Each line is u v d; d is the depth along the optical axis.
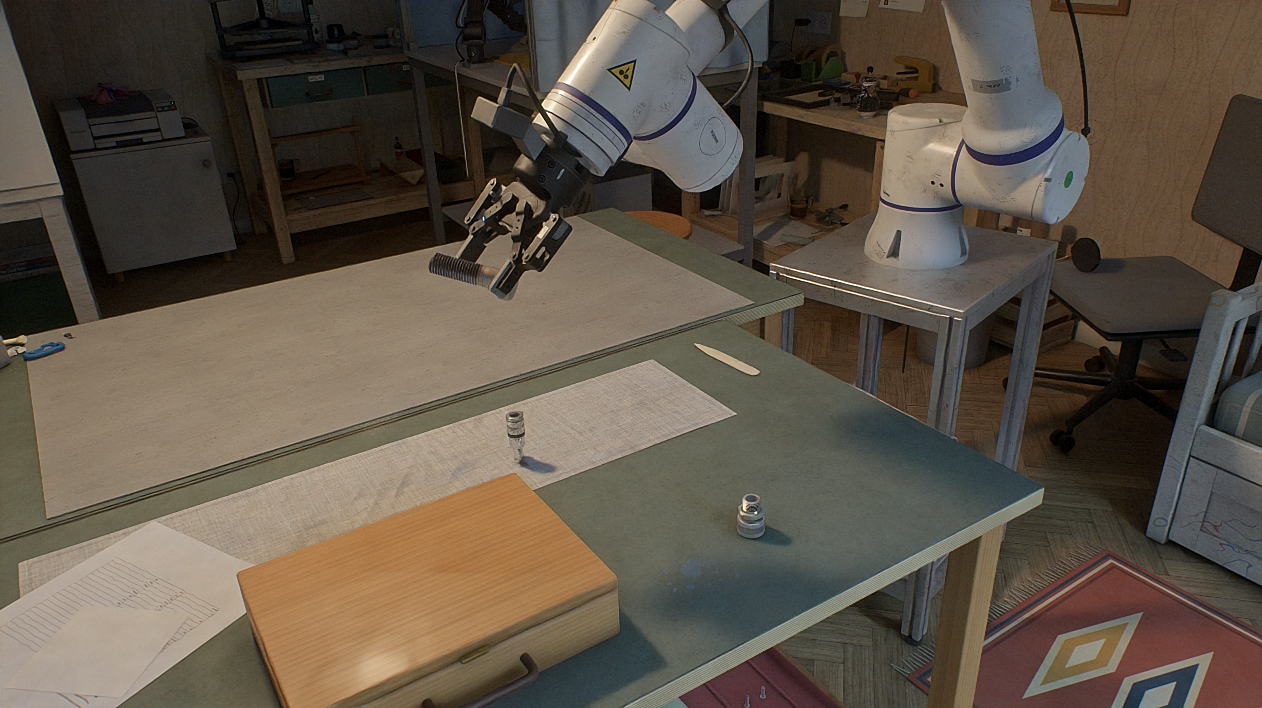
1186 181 2.805
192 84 4.328
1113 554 2.201
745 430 1.312
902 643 1.972
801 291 1.764
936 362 1.679
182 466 1.277
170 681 0.924
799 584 1.016
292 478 1.241
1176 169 2.820
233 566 1.077
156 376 1.530
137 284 4.068
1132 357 2.672
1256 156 2.468
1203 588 2.097
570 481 1.212
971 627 1.256
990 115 1.507
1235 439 2.036
